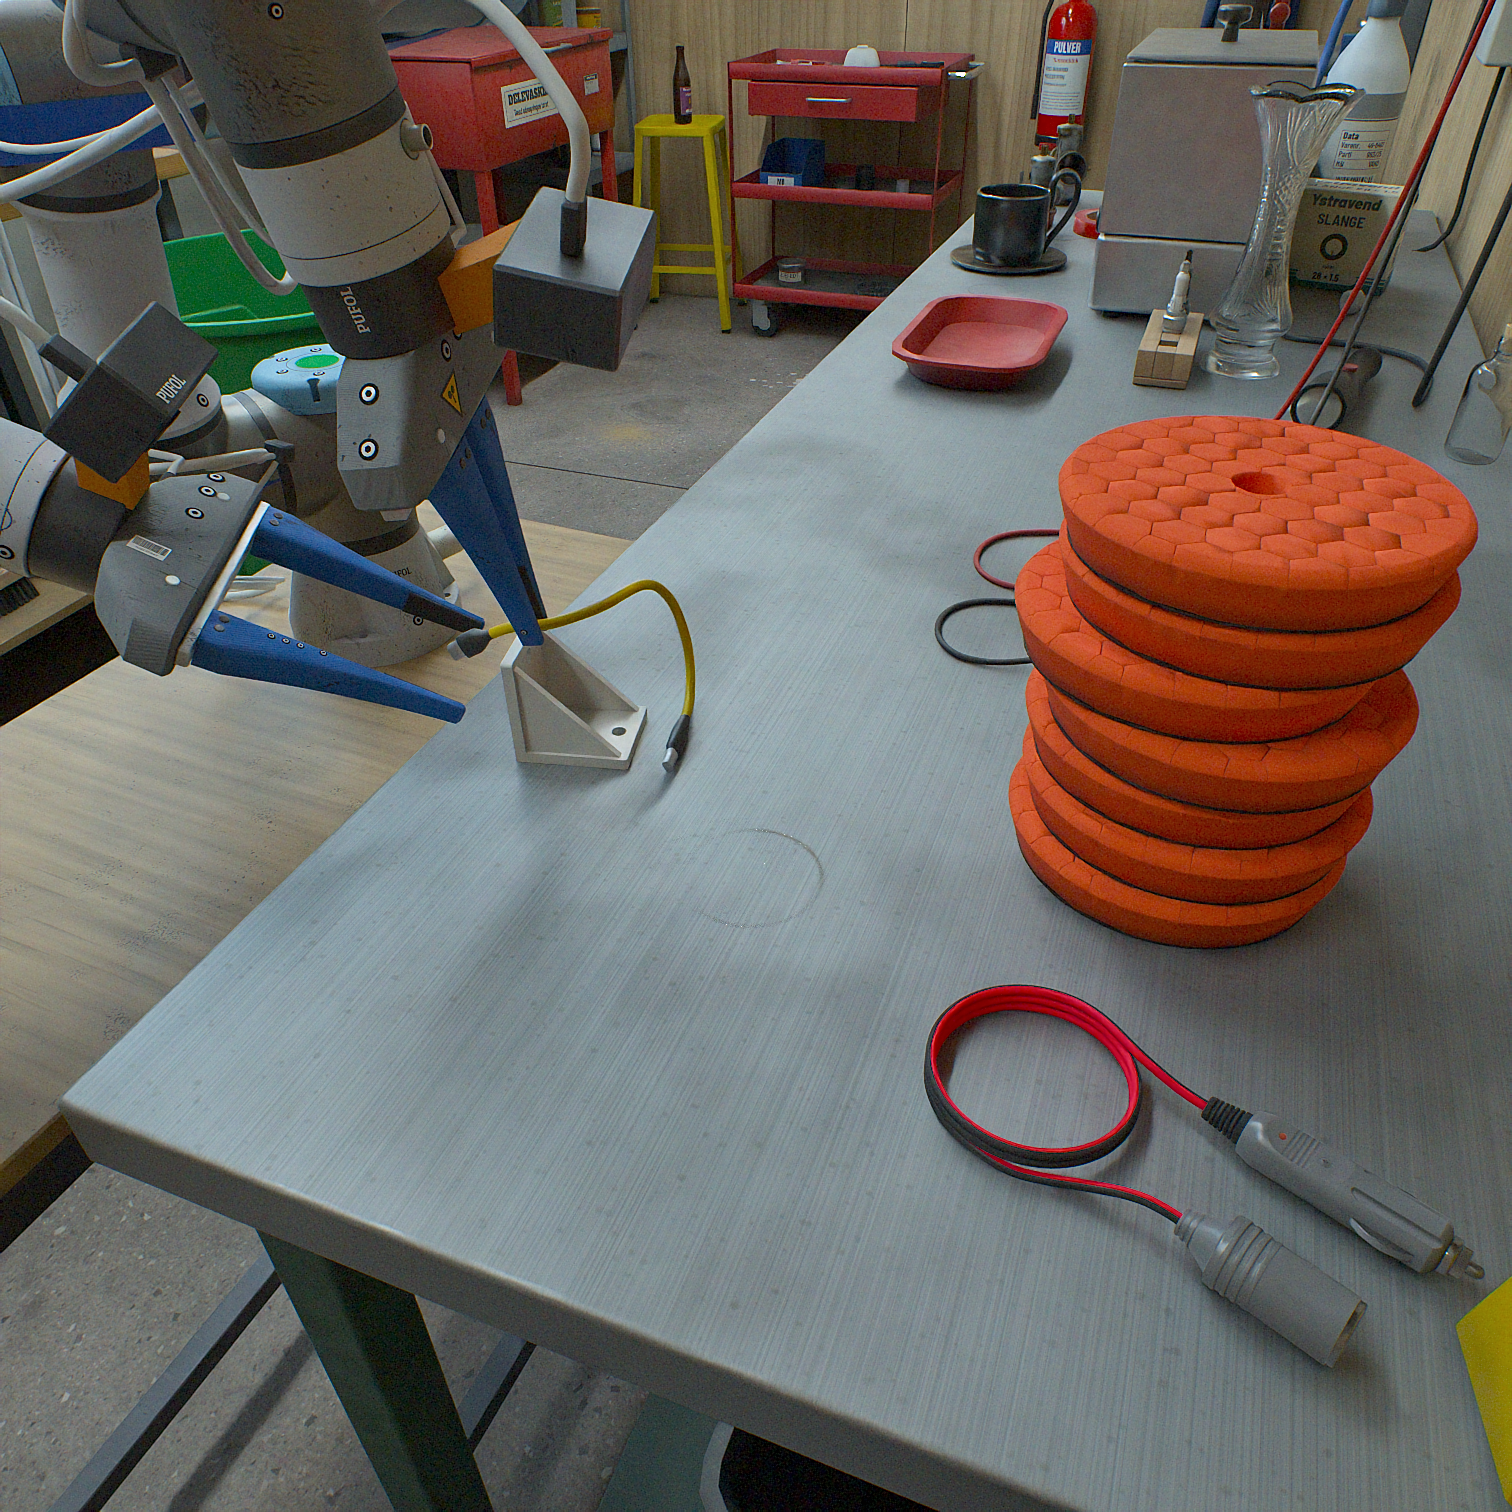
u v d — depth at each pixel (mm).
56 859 686
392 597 601
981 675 665
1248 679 415
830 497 863
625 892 524
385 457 425
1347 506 419
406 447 426
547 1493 1136
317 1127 426
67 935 635
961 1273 377
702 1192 402
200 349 499
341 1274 525
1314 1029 456
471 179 4039
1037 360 1017
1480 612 714
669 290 4560
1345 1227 388
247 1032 462
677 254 4465
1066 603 469
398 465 424
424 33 495
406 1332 595
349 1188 405
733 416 3474
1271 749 432
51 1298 1302
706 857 542
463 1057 450
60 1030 582
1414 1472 328
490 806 575
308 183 384
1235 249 1127
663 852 545
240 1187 414
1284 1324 347
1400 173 2083
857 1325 364
